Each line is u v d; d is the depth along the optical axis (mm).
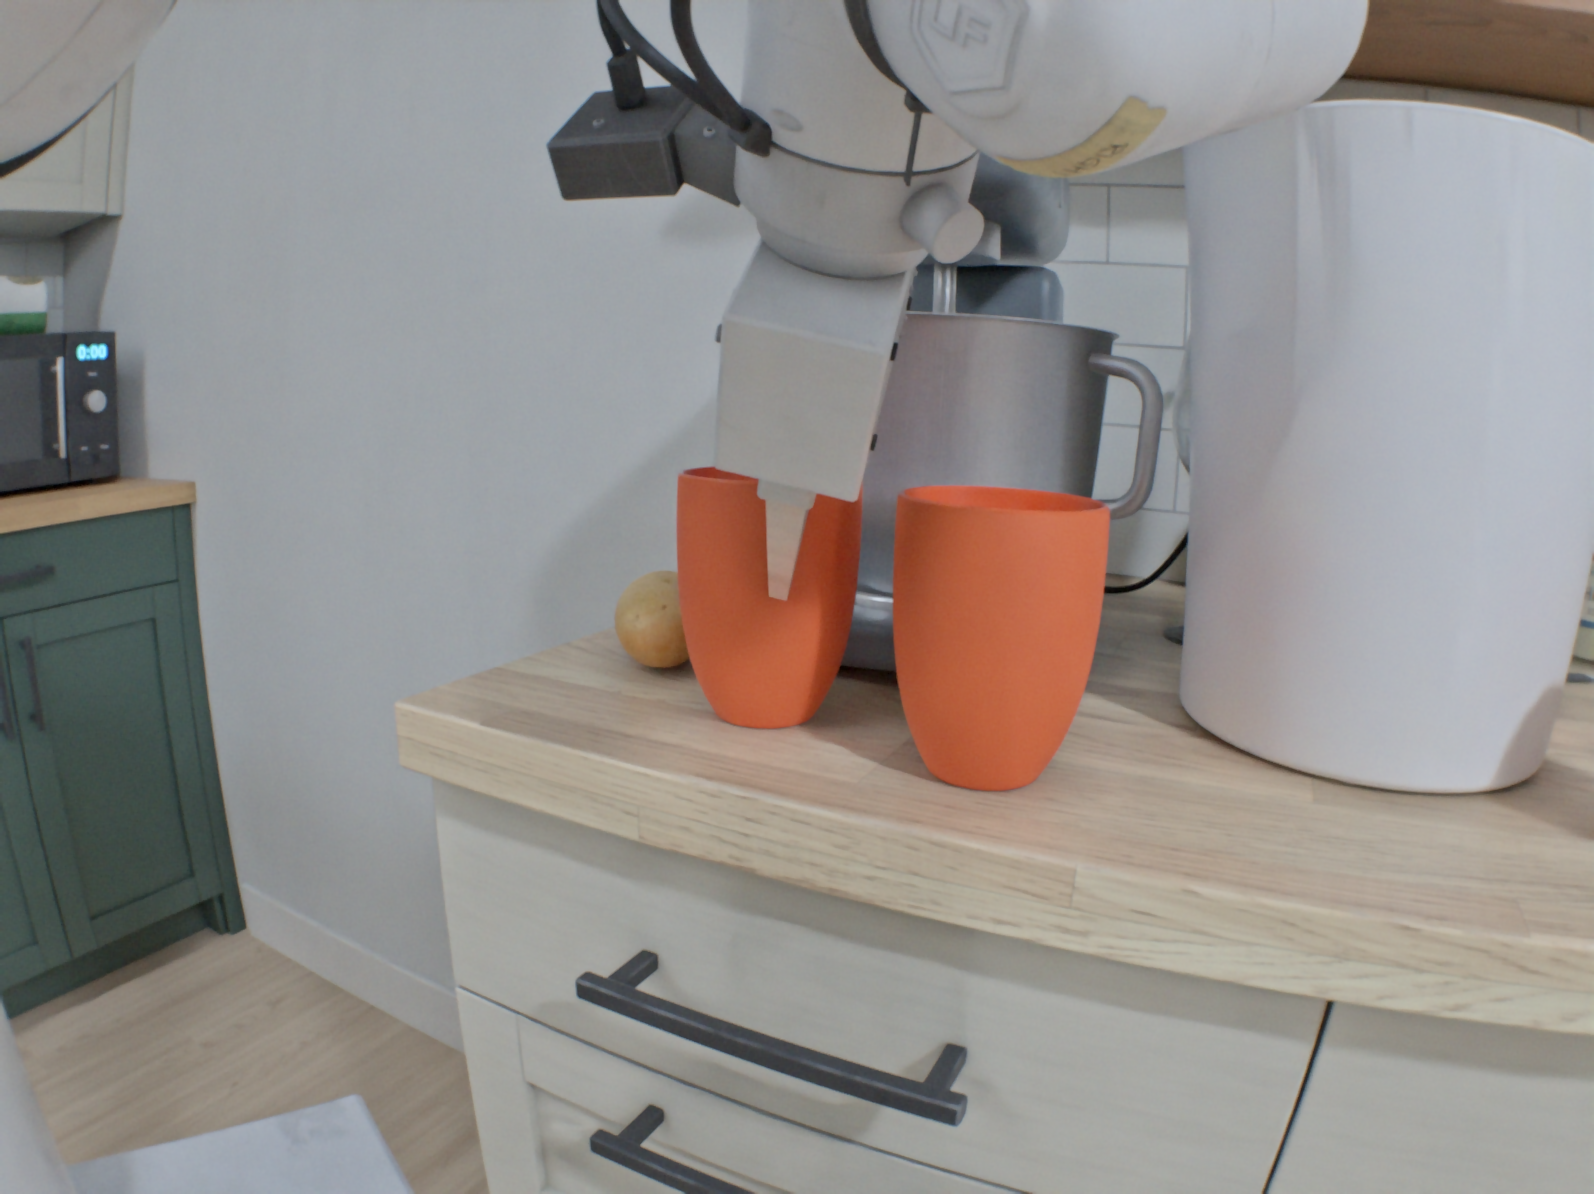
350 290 1334
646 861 470
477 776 482
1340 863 338
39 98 114
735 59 997
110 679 1523
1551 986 269
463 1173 1254
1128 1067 374
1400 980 296
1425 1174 318
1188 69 164
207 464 1585
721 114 261
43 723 1363
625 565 1188
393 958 1585
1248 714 446
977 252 566
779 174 272
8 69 101
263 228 1412
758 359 296
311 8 1289
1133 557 905
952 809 395
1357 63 681
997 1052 402
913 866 379
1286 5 175
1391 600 382
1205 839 364
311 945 1688
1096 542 381
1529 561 358
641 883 474
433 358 1276
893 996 420
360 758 1509
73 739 1461
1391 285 352
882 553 570
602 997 444
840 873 395
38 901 1394
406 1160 1263
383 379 1329
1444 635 374
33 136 124
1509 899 298
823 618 460
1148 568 900
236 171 1429
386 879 1543
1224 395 441
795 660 461
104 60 121
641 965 467
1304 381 392
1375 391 368
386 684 1441
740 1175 498
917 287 735
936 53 183
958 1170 423
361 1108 225
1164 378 859
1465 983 285
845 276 300
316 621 1499
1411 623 379
